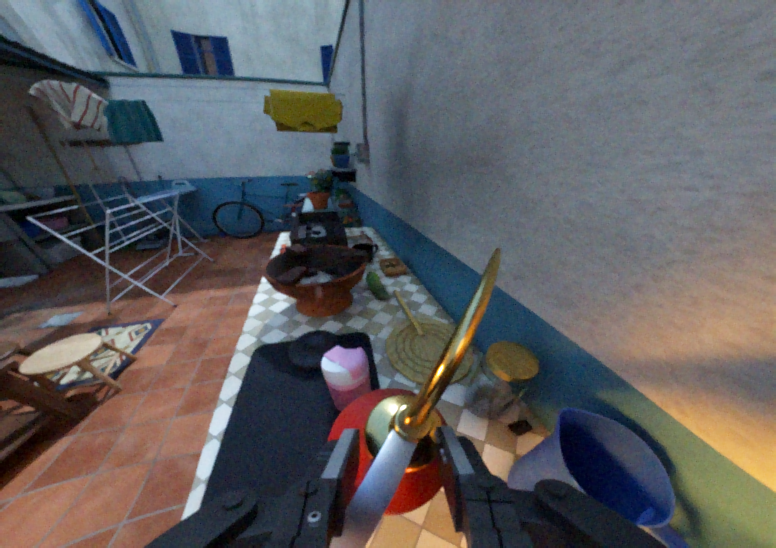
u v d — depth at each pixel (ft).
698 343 0.580
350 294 2.360
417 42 1.793
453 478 0.211
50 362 2.757
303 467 0.982
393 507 0.315
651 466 0.601
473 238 1.612
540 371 1.199
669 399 0.652
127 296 5.785
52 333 4.288
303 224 4.014
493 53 1.099
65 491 2.121
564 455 0.921
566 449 0.900
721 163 0.486
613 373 0.832
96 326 4.619
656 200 0.640
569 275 0.975
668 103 0.553
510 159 1.172
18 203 6.117
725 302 0.519
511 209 1.234
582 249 0.902
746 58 0.415
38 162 7.064
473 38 1.199
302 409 1.259
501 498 0.168
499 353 1.104
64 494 2.101
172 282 6.601
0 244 5.725
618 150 0.709
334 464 0.227
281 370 1.503
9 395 2.236
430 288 2.488
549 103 0.899
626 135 0.675
